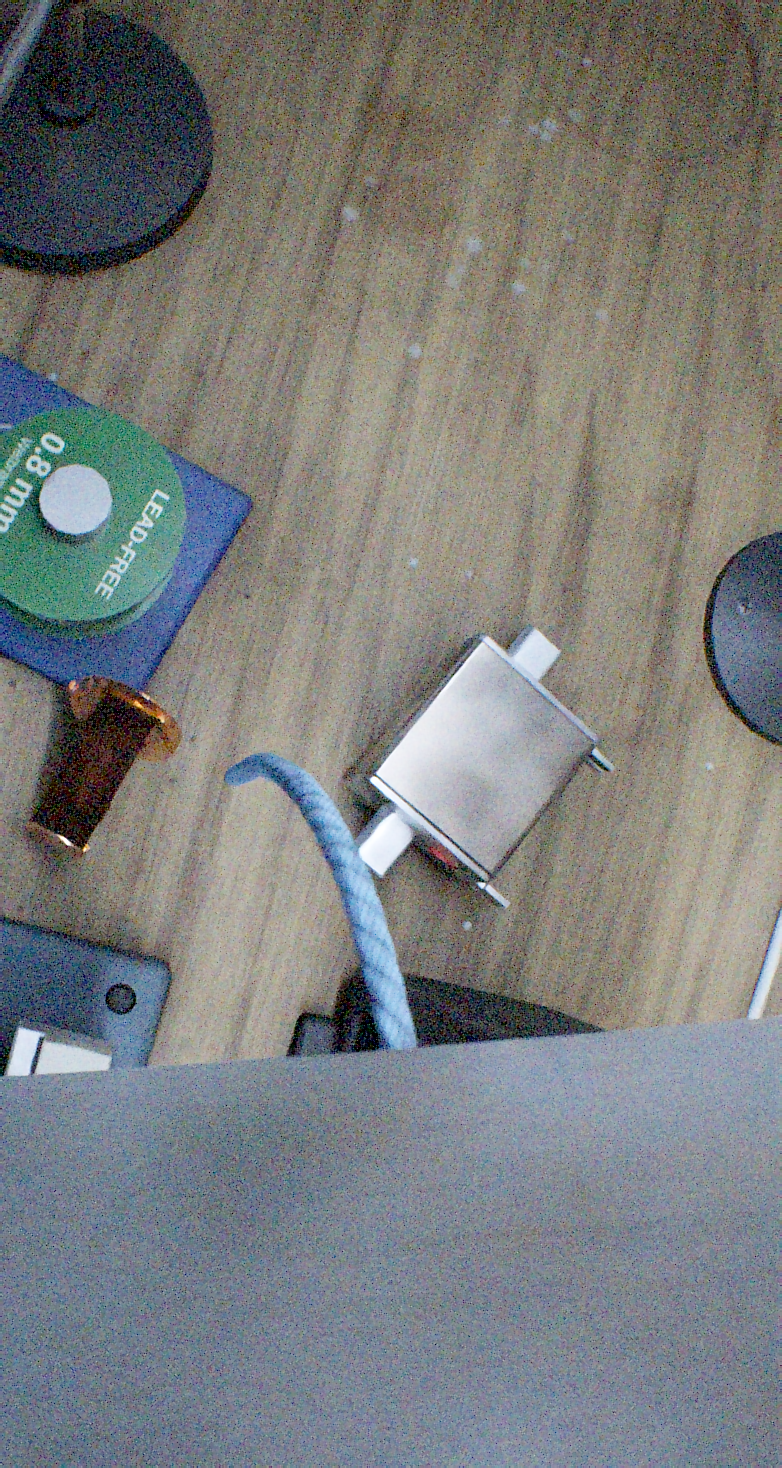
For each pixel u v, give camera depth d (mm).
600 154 326
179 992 334
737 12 326
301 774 187
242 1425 53
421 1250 66
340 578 328
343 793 334
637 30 323
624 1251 63
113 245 300
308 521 326
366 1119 86
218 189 314
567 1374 53
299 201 317
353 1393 54
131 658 316
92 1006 317
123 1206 77
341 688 331
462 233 323
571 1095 85
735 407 338
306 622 328
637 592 339
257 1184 78
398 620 331
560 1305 59
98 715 279
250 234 316
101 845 327
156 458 282
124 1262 69
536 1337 56
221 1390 56
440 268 323
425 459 328
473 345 327
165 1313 63
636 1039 94
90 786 278
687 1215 66
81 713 304
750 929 353
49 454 279
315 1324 60
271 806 332
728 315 335
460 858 310
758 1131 74
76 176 291
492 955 344
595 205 327
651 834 346
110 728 279
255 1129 86
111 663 315
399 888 339
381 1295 62
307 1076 96
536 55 320
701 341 335
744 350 337
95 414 279
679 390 335
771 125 331
